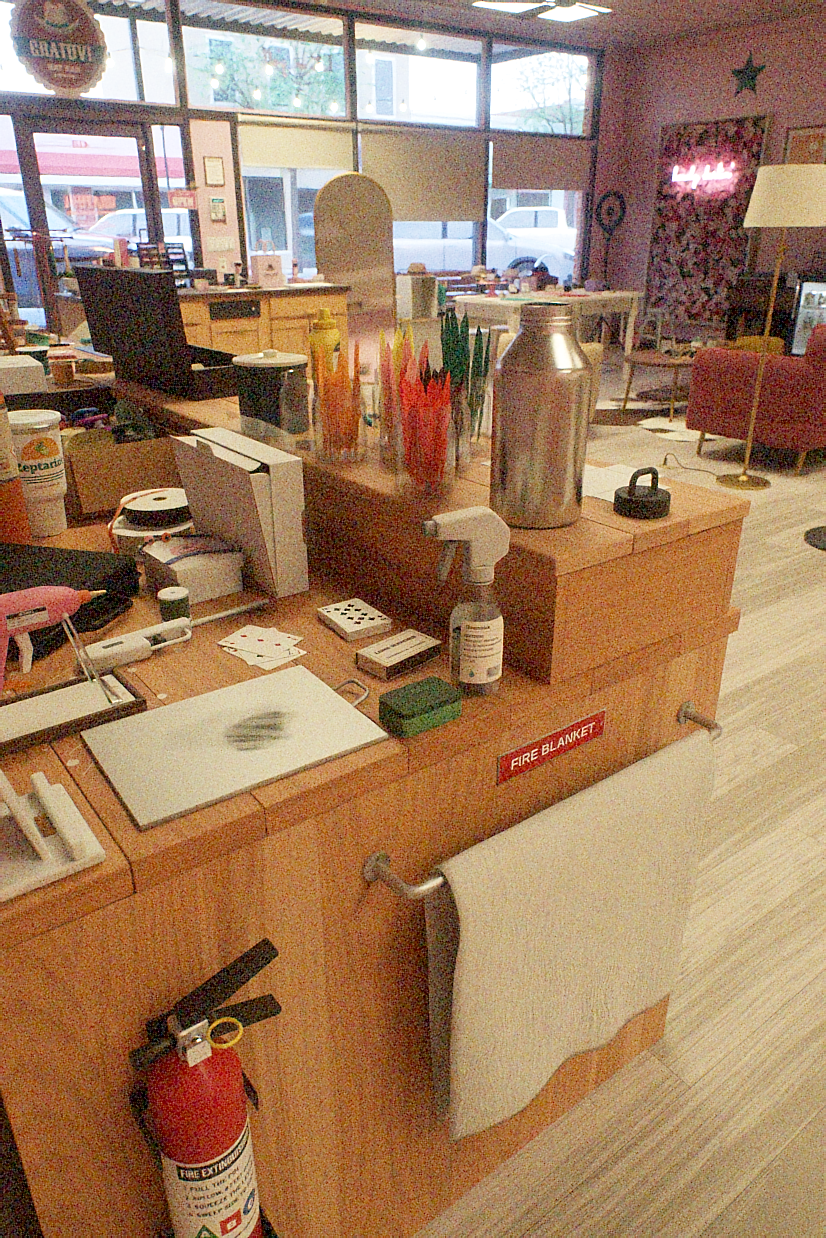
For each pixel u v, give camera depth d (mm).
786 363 4678
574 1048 1157
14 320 2098
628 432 5943
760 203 4117
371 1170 1102
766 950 1702
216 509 1281
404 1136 1122
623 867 1055
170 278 1637
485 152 8893
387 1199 1149
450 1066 988
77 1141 790
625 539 982
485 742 954
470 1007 952
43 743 886
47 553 1244
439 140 8515
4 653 866
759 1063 1473
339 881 886
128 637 1065
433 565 1118
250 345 6072
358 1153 1071
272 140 7528
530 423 953
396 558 1184
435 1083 1056
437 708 903
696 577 1103
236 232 7638
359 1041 996
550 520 998
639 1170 1307
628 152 9880
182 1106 744
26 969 697
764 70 8442
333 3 7443
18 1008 705
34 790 782
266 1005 804
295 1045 930
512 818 1032
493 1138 1271
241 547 1259
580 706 1040
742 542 3881
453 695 914
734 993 1607
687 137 9203
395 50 10599
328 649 1082
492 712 941
